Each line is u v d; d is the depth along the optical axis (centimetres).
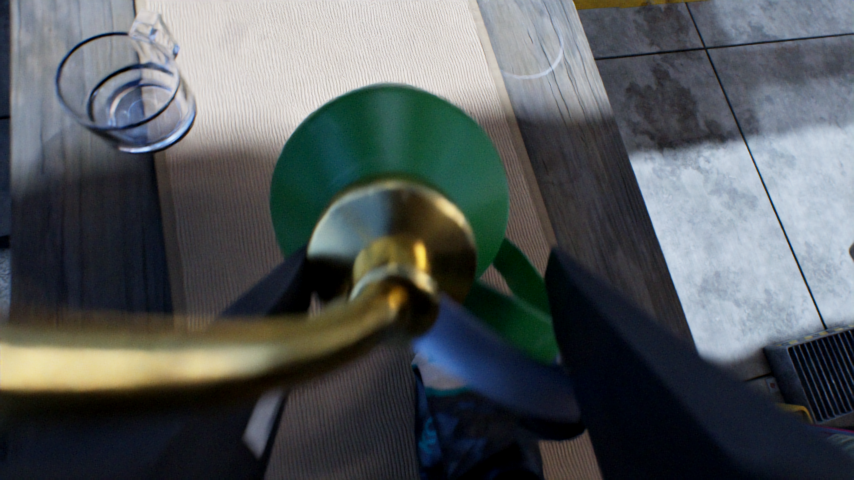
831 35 175.2
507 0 39.6
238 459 7.1
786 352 125.3
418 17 37.1
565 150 36.3
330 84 34.1
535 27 39.3
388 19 36.6
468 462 20.4
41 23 32.1
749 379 130.8
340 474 27.0
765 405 5.9
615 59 153.5
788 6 175.3
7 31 121.2
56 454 5.1
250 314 7.6
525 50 38.4
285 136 32.3
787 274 141.0
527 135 36.1
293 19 35.1
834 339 128.8
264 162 31.5
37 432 25.4
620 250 34.6
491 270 32.1
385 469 27.4
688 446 5.9
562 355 9.6
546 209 34.6
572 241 34.2
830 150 158.2
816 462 5.1
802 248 144.7
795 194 150.3
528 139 36.0
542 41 39.0
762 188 148.7
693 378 6.4
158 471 5.2
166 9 33.5
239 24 34.2
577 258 33.8
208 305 28.3
